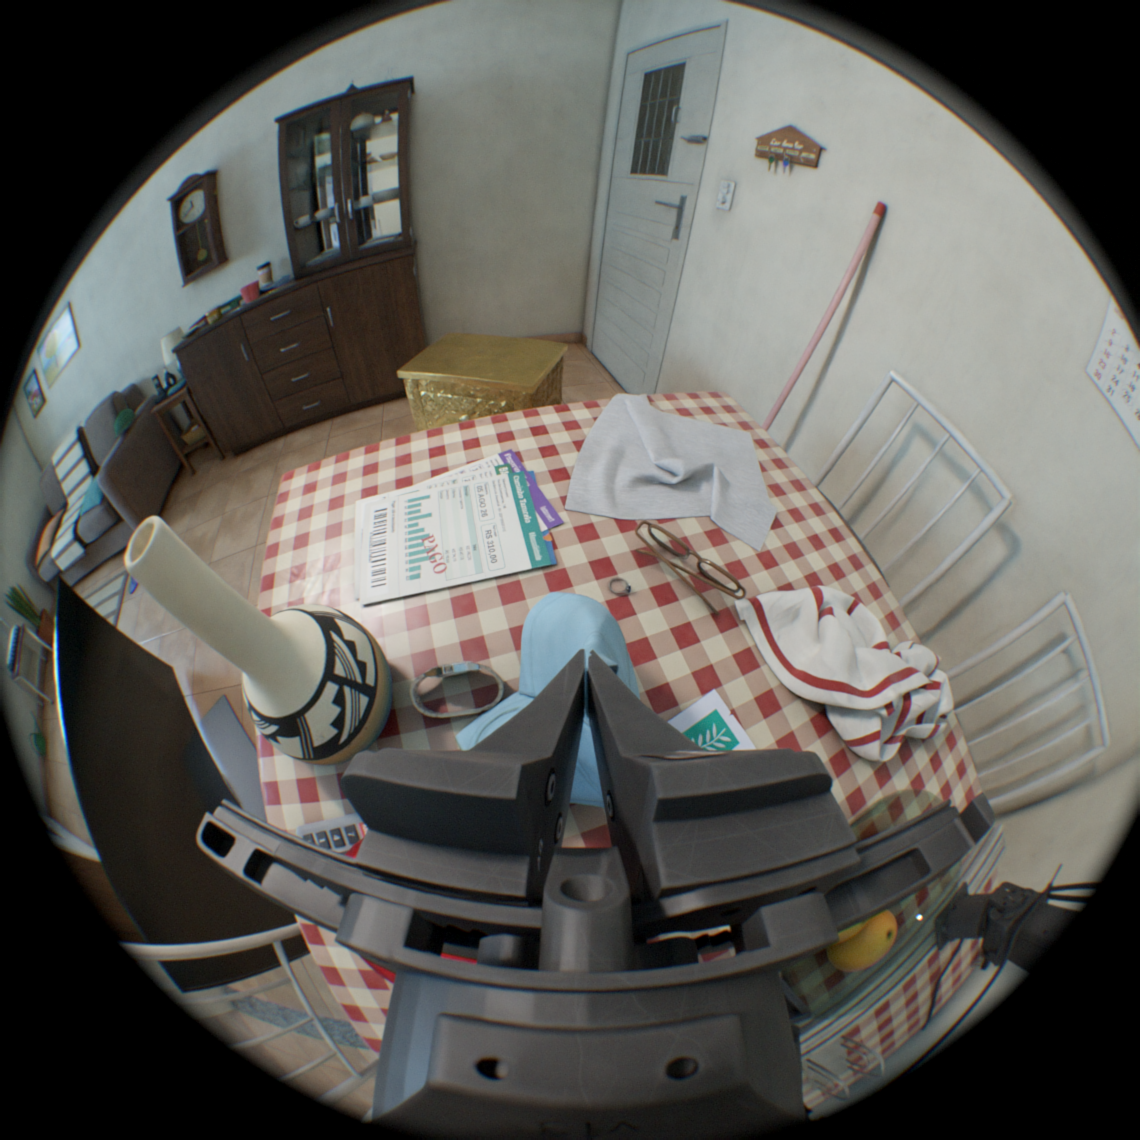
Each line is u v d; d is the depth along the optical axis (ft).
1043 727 1.056
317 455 5.124
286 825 0.700
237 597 0.508
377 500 1.407
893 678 0.918
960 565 1.915
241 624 0.502
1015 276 0.646
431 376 2.926
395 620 1.145
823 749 1.000
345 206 2.959
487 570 1.270
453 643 1.126
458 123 2.850
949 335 1.437
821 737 1.024
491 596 1.231
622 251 4.965
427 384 3.044
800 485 1.716
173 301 2.562
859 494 2.782
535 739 0.234
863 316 2.075
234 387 4.002
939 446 1.567
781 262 2.554
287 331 3.885
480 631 1.158
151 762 1.274
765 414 3.628
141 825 0.671
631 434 1.776
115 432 2.552
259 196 2.228
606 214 4.869
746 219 2.611
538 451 1.652
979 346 1.239
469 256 5.291
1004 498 1.205
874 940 0.429
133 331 2.181
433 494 1.446
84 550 2.398
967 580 1.864
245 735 2.668
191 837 1.132
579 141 3.767
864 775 0.938
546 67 2.110
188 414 4.396
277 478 4.792
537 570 1.303
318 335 4.243
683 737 0.233
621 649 0.641
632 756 0.206
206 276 2.756
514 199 4.570
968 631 1.882
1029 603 1.310
